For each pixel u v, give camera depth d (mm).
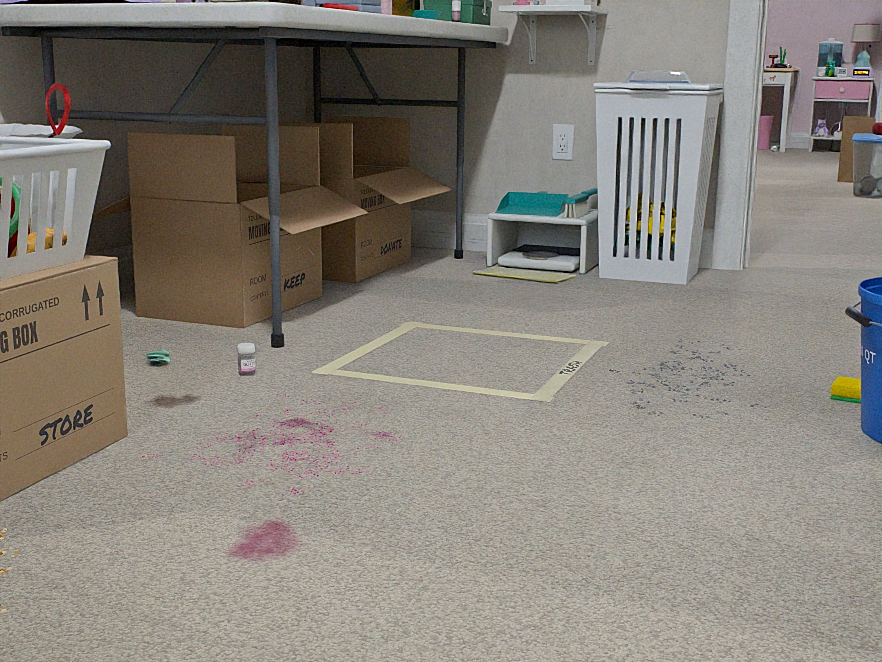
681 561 1433
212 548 1454
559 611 1298
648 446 1865
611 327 2708
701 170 3212
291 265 2840
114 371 1829
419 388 2181
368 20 2566
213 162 2574
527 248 3608
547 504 1614
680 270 3246
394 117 3812
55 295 1671
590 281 3280
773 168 7019
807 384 2242
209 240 2631
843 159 6197
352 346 2496
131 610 1288
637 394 2159
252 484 1676
